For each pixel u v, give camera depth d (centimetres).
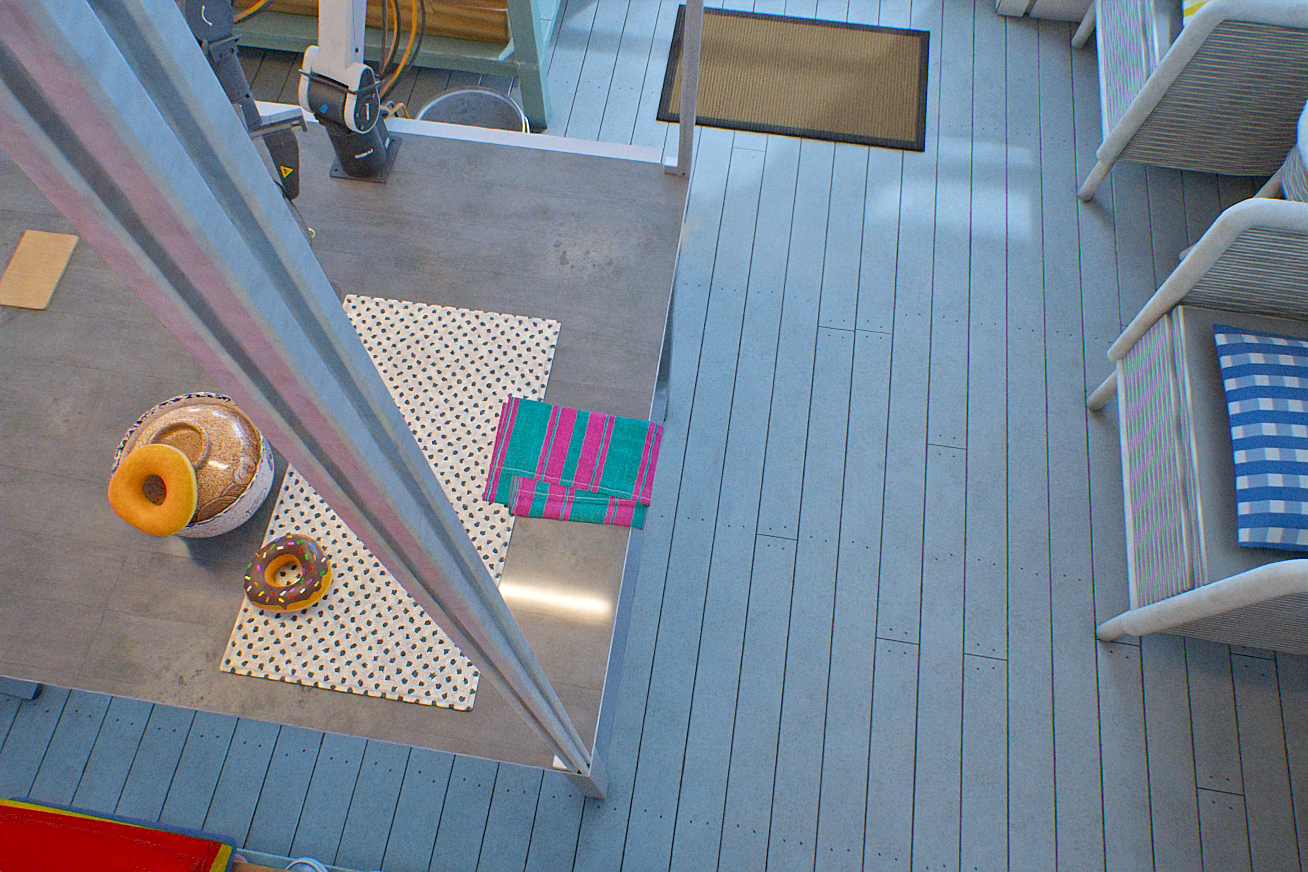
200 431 105.7
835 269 225.1
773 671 185.3
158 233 12.3
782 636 188.2
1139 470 177.0
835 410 209.3
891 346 216.2
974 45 255.3
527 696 49.3
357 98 122.7
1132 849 171.2
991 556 194.7
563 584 110.8
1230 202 232.1
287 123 106.6
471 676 106.0
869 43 255.1
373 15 225.2
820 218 231.5
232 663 106.9
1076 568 193.5
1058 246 227.2
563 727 72.1
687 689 184.0
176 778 178.1
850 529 197.5
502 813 174.9
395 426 21.1
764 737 180.1
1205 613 147.8
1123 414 186.6
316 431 18.1
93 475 117.3
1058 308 219.9
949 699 182.7
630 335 125.0
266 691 106.0
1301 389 157.0
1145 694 182.7
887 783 176.4
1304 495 149.2
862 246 227.9
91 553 113.0
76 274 130.1
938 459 204.1
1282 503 149.4
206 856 121.9
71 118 10.3
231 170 12.9
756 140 242.1
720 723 181.3
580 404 120.8
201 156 12.6
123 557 112.8
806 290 222.7
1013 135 241.8
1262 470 152.4
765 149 241.0
